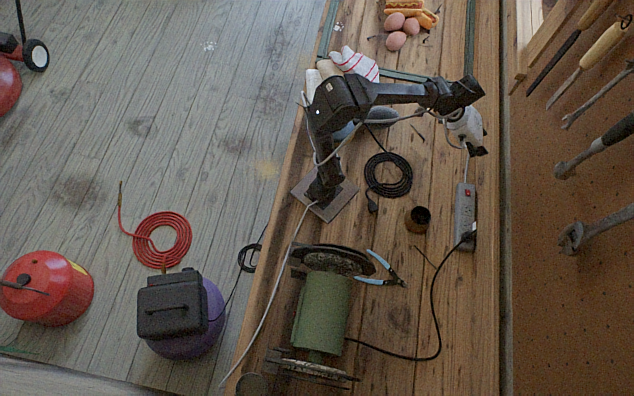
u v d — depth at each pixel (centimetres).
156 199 213.8
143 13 269.2
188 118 235.8
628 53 67.9
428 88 87.1
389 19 143.0
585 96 77.4
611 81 66.7
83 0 271.8
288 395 96.1
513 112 108.6
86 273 190.7
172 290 157.8
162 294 157.0
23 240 201.6
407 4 141.4
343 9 150.7
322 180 105.1
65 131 228.8
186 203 213.5
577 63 82.5
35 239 202.1
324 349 83.8
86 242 202.5
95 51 254.0
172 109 238.0
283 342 101.1
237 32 265.5
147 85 244.6
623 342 56.8
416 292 107.7
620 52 69.9
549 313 75.0
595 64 74.1
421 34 147.1
